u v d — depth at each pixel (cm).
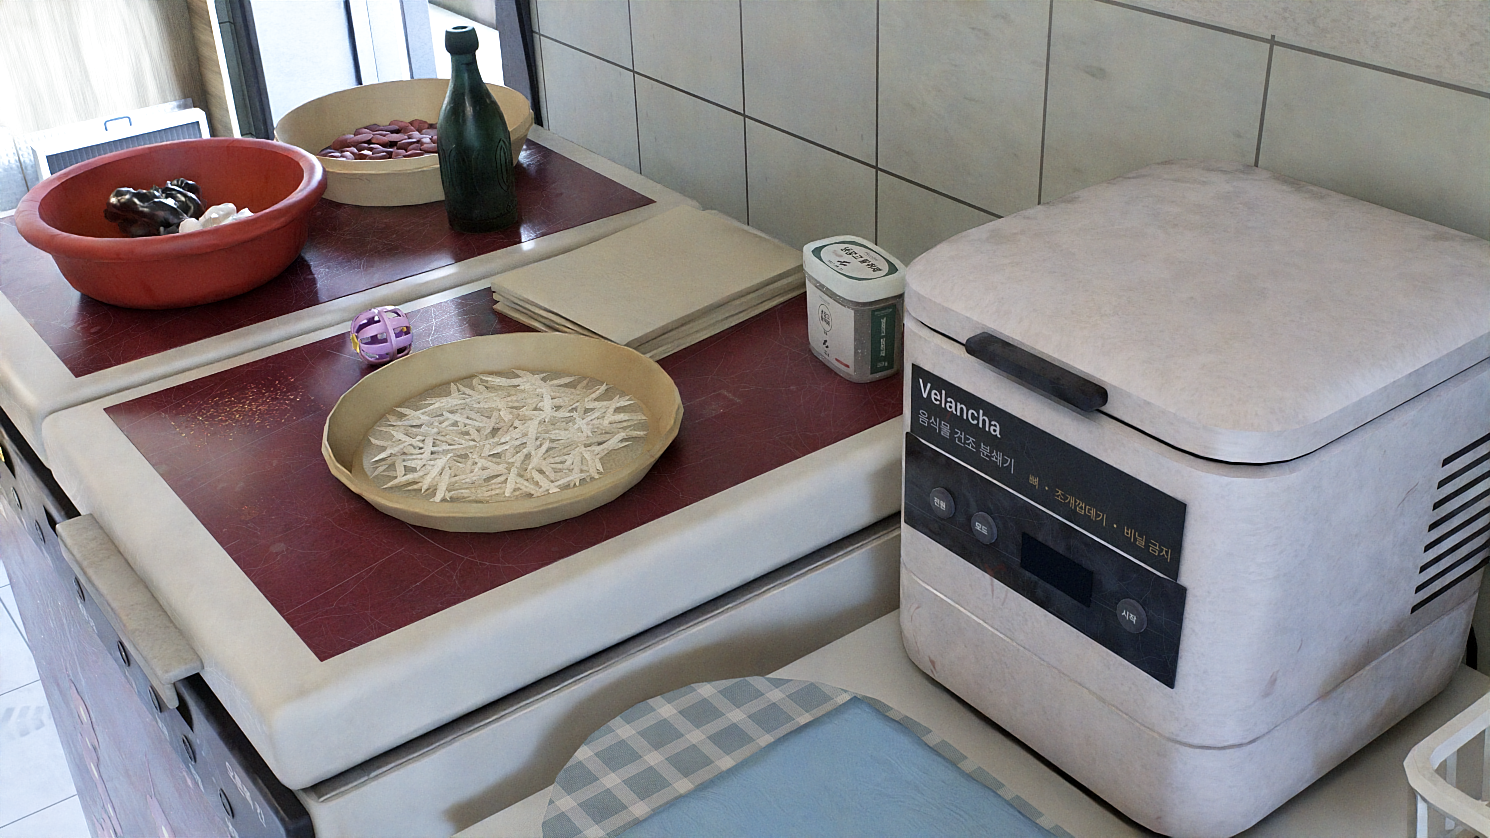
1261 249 89.5
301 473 110.7
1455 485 88.1
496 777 100.0
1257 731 84.9
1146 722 86.0
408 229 148.8
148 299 132.1
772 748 92.8
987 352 84.5
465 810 99.5
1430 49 97.9
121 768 146.5
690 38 162.1
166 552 102.7
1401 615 90.3
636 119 175.7
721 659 108.8
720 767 92.0
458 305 133.8
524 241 145.4
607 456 109.4
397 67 280.3
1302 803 93.5
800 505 107.7
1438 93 98.4
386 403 117.4
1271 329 80.8
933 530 96.0
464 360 121.3
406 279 139.1
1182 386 77.3
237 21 265.8
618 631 101.7
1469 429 86.4
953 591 96.4
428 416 114.9
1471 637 105.0
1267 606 80.4
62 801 221.3
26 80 256.2
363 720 91.8
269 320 132.7
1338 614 85.3
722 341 126.3
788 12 147.8
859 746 92.6
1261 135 109.9
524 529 103.5
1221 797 86.5
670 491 107.0
